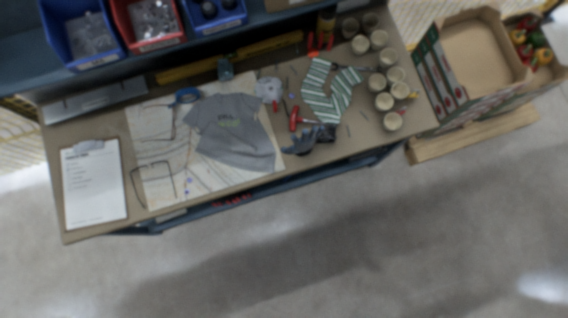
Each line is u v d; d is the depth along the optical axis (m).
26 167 2.245
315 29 1.443
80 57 0.981
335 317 2.060
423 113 1.368
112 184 1.309
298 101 1.379
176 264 2.122
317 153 1.336
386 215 2.179
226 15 1.021
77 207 1.292
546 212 2.182
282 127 1.357
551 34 2.428
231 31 1.017
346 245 2.143
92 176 1.315
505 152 2.260
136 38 0.993
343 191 2.210
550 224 2.167
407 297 2.082
